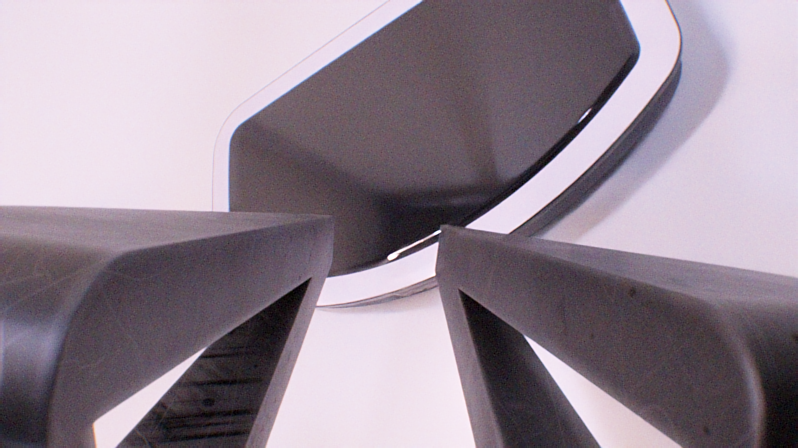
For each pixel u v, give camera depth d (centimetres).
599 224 13.9
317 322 18.2
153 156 27.1
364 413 16.2
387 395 15.9
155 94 28.8
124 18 33.6
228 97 24.9
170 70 28.6
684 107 13.6
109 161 29.5
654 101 12.3
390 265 14.9
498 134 14.0
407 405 15.5
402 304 16.5
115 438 22.4
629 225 13.5
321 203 16.9
